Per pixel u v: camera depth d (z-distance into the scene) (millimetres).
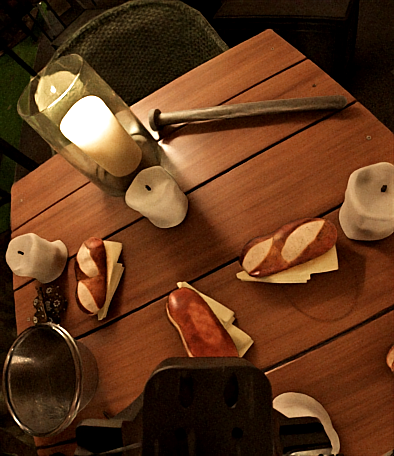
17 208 568
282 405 254
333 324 298
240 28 1153
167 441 85
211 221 400
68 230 488
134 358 358
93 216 480
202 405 90
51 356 397
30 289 467
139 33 796
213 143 455
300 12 987
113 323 388
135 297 393
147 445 84
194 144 467
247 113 433
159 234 421
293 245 308
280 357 303
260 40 521
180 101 523
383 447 232
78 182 530
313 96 426
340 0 949
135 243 429
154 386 91
